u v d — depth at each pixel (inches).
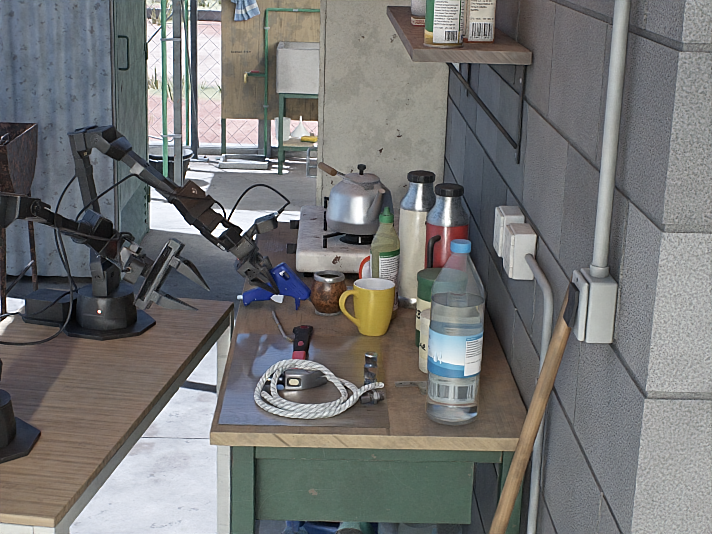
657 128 55.23
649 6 57.27
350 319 101.28
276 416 85.00
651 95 56.39
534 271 81.58
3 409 83.49
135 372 99.12
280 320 105.20
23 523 75.44
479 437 82.82
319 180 153.22
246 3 336.97
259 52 342.74
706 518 58.13
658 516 58.04
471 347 83.05
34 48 218.32
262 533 124.26
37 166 224.31
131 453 159.99
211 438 82.33
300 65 324.23
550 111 81.79
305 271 117.08
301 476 86.82
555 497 76.86
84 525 140.98
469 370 83.47
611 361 62.95
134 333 107.37
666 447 57.07
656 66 55.65
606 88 65.50
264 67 343.91
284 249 127.43
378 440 82.66
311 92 326.25
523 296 90.89
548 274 81.24
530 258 84.19
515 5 98.07
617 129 60.57
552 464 78.10
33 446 84.89
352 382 91.64
